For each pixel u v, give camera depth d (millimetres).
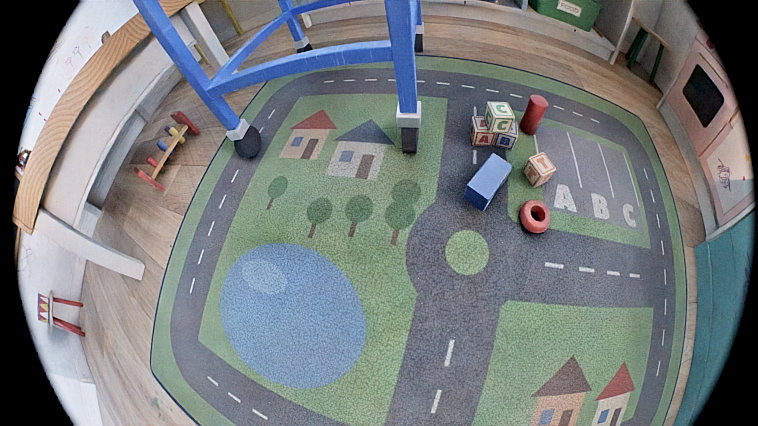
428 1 634
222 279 354
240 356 293
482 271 304
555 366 225
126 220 520
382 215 360
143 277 395
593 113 394
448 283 305
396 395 251
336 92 513
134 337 322
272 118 514
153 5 103
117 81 226
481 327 273
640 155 326
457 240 327
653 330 182
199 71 255
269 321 314
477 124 360
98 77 144
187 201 464
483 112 423
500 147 382
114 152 709
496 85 457
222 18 1000
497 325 270
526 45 553
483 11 618
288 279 339
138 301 367
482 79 471
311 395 261
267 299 329
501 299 283
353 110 472
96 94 174
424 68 511
